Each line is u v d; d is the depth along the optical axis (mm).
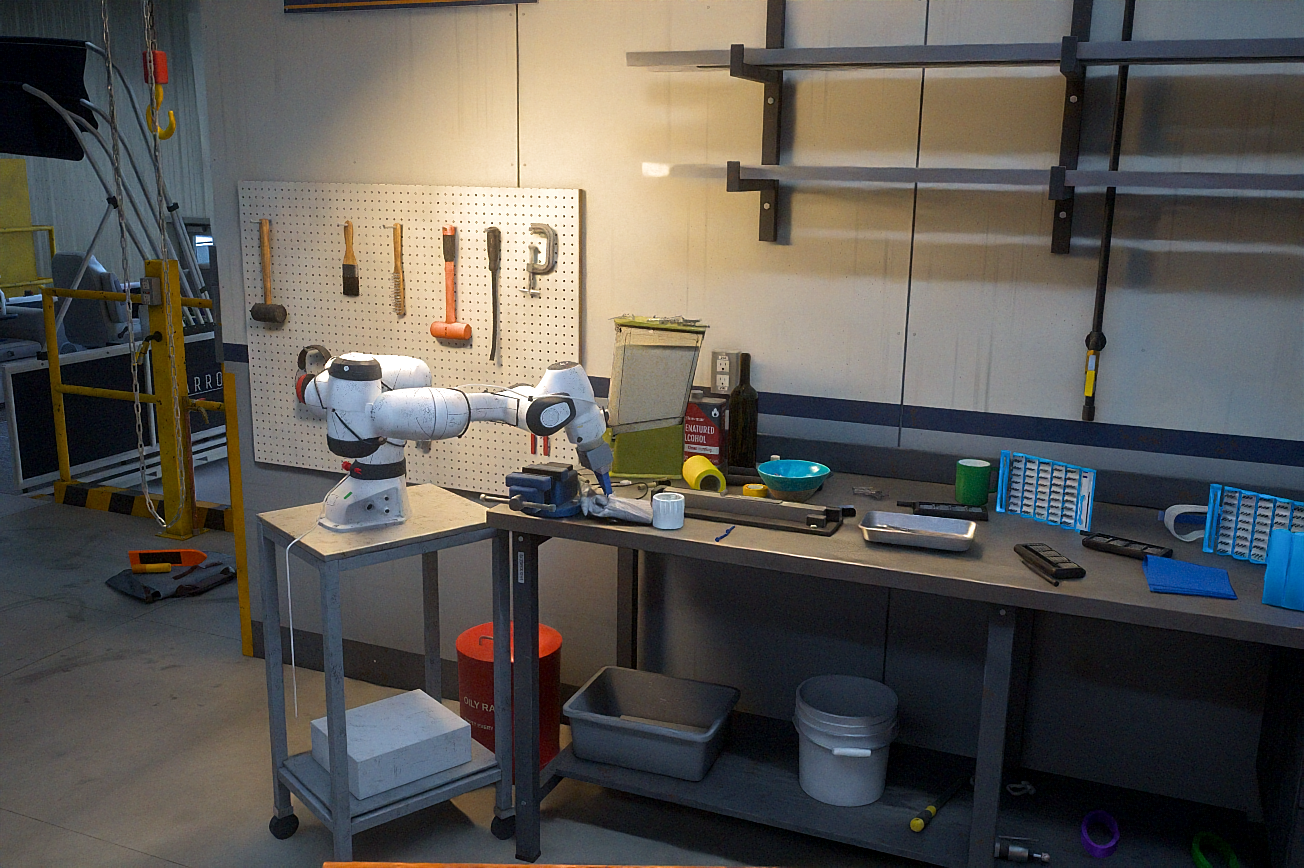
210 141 3698
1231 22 2557
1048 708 3027
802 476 2853
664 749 2918
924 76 2839
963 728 3127
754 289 3103
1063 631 2971
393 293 3475
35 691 3797
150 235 6593
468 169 3362
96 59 14040
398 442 2749
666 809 3164
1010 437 2924
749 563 2470
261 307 3655
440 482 3591
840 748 2742
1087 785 2927
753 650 3323
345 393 2362
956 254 2884
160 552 4762
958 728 3133
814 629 3236
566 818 3113
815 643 3244
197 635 4263
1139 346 2764
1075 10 2644
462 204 3363
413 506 2892
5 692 3787
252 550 3982
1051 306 2823
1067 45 2412
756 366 3145
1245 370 2687
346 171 3524
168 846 2957
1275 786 2428
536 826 2906
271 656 2873
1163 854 2636
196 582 4720
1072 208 2733
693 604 3367
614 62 3125
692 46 3034
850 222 2969
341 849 2693
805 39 2919
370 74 3423
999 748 2382
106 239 14566
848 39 2879
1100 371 2810
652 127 3121
